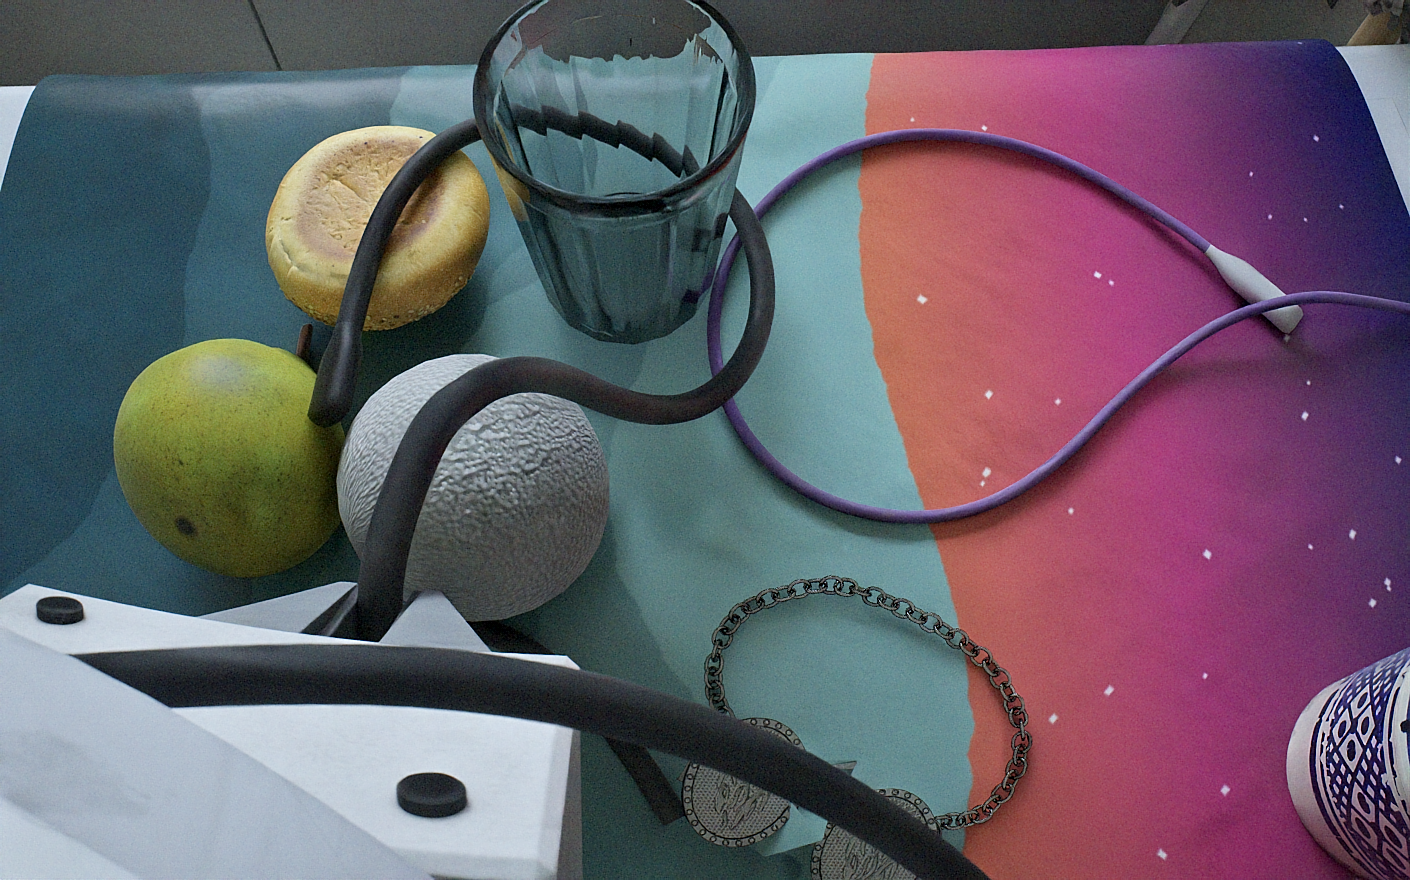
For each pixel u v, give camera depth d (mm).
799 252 362
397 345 338
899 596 288
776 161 384
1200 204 372
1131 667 269
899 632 281
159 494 244
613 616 285
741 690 271
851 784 63
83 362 327
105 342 332
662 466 315
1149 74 409
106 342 332
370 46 979
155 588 281
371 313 308
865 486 311
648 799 245
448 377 264
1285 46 425
